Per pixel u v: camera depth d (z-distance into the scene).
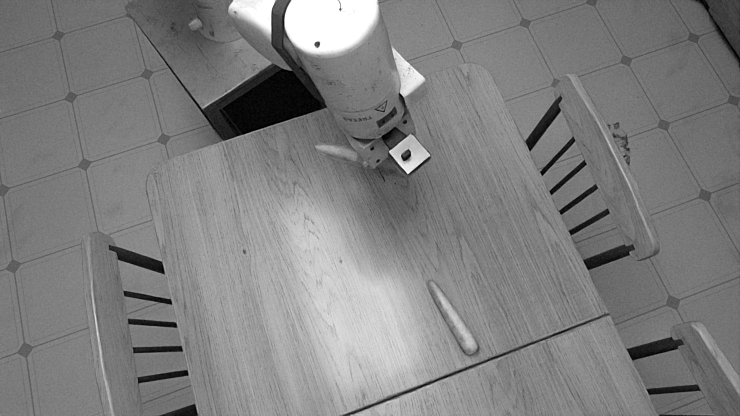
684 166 1.968
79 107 2.065
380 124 0.648
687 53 2.118
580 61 2.111
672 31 2.151
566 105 1.098
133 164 1.989
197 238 1.123
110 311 0.952
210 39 1.285
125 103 2.069
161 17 1.307
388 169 0.867
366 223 1.131
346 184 1.159
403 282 1.091
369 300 1.080
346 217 1.135
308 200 1.148
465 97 1.223
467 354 1.045
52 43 2.157
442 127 1.200
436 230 1.125
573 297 1.078
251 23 0.562
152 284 1.847
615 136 1.996
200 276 1.098
